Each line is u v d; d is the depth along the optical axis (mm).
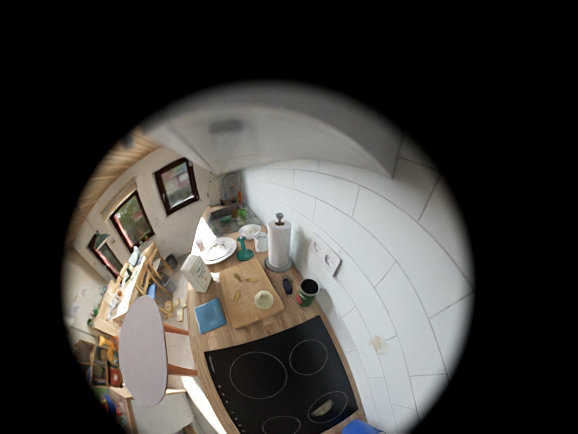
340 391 249
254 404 258
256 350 401
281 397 277
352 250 253
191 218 1637
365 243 201
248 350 401
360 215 178
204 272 529
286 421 194
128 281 899
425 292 57
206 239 850
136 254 1142
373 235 168
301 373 336
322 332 426
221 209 1319
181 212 1434
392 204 81
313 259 461
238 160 232
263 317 464
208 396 262
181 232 1740
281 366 360
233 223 982
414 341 67
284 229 439
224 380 319
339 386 267
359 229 202
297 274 607
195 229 1853
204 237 871
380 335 186
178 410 352
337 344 391
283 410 235
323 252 369
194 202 1423
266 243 672
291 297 534
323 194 255
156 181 668
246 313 475
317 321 456
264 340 424
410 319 92
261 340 424
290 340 419
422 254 55
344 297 338
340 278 337
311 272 509
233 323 450
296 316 482
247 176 854
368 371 205
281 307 485
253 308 487
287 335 432
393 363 111
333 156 96
